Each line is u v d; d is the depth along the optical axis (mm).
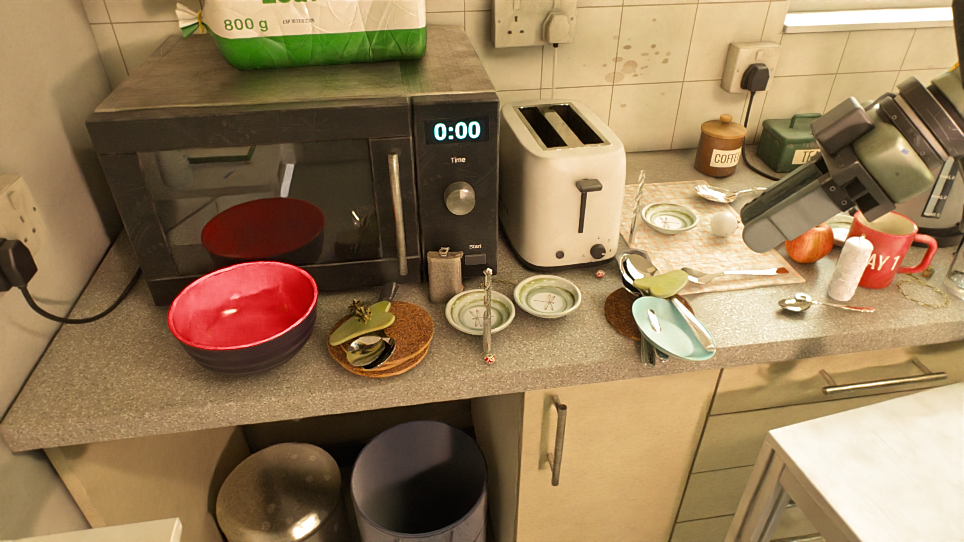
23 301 785
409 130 775
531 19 1102
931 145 435
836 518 697
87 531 576
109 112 728
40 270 828
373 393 763
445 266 856
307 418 1634
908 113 437
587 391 884
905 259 992
